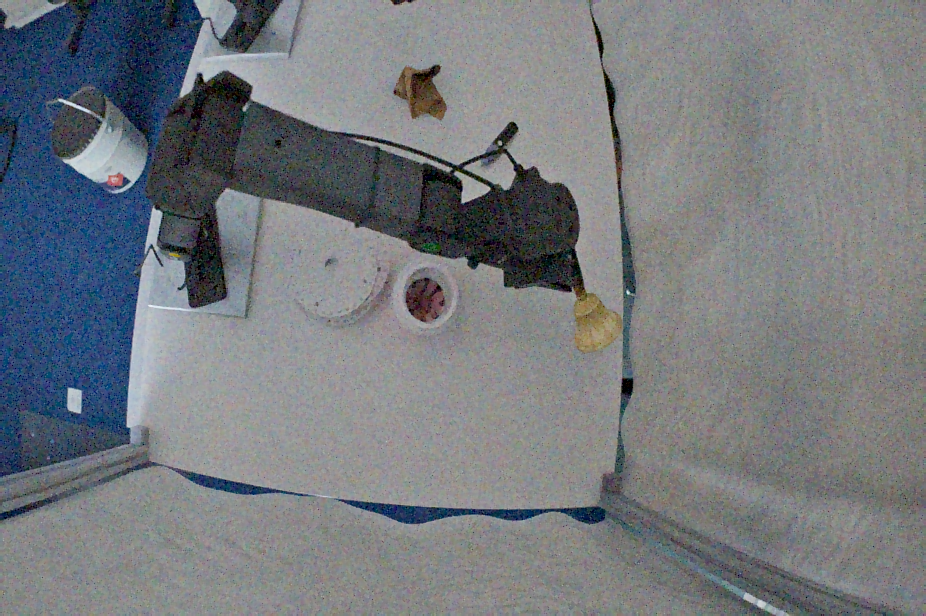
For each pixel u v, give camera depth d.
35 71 1.751
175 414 0.645
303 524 0.510
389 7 0.743
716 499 0.381
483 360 0.657
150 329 0.662
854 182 0.170
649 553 0.462
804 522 0.212
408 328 0.540
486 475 0.635
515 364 0.656
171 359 0.656
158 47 1.729
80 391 1.513
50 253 1.595
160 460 0.635
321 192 0.307
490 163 0.699
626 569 0.389
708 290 0.457
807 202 0.258
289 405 0.648
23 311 1.560
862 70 0.104
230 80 0.259
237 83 0.264
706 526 0.382
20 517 0.311
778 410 0.299
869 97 0.107
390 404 0.649
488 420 0.646
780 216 0.310
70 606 0.226
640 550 0.480
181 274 0.657
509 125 0.685
